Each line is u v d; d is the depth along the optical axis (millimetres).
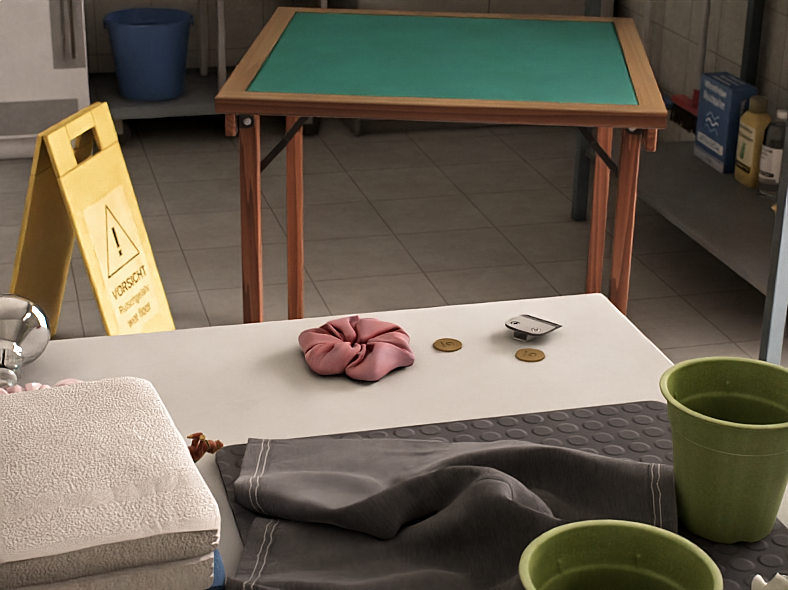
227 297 3806
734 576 1077
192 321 3661
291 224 3474
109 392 1129
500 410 1325
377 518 1091
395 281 3926
